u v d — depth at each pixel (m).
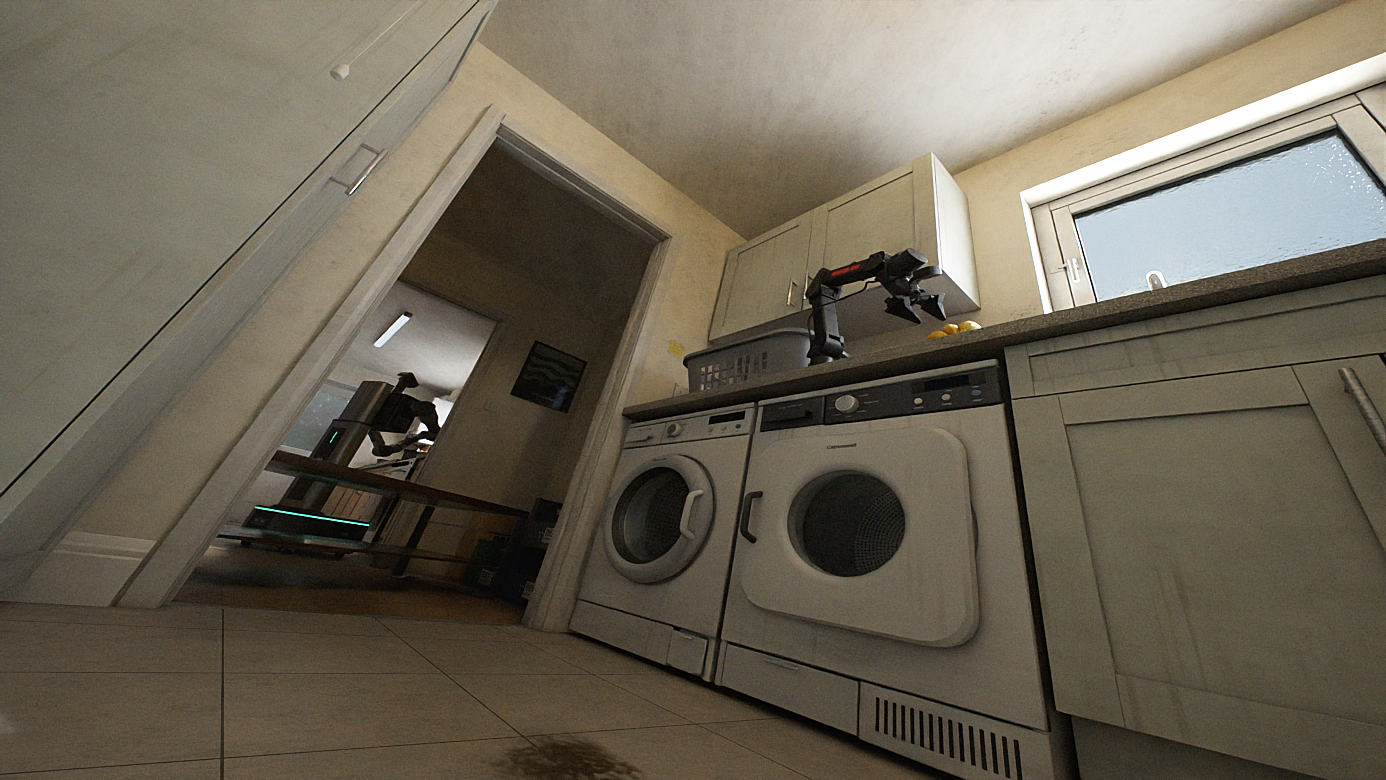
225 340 1.059
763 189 2.331
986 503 0.840
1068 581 0.708
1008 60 1.634
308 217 1.039
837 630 0.908
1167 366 0.755
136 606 0.943
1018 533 0.785
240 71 0.854
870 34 1.623
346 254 1.362
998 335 0.933
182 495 1.033
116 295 0.682
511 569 2.170
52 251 0.654
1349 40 1.309
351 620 1.151
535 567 2.256
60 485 0.710
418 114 1.491
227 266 0.772
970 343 0.968
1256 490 0.629
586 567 1.559
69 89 0.706
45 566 0.885
